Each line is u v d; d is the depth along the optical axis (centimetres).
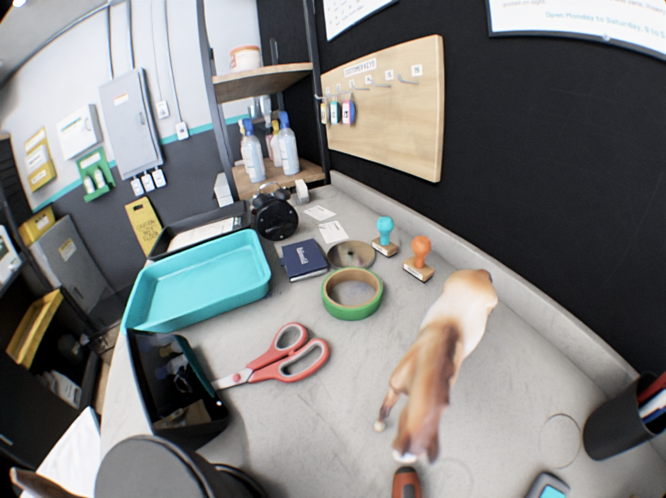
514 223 25.1
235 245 46.2
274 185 71.9
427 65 26.0
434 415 7.2
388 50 31.0
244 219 60.3
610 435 6.2
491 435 14.8
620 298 12.3
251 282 37.8
